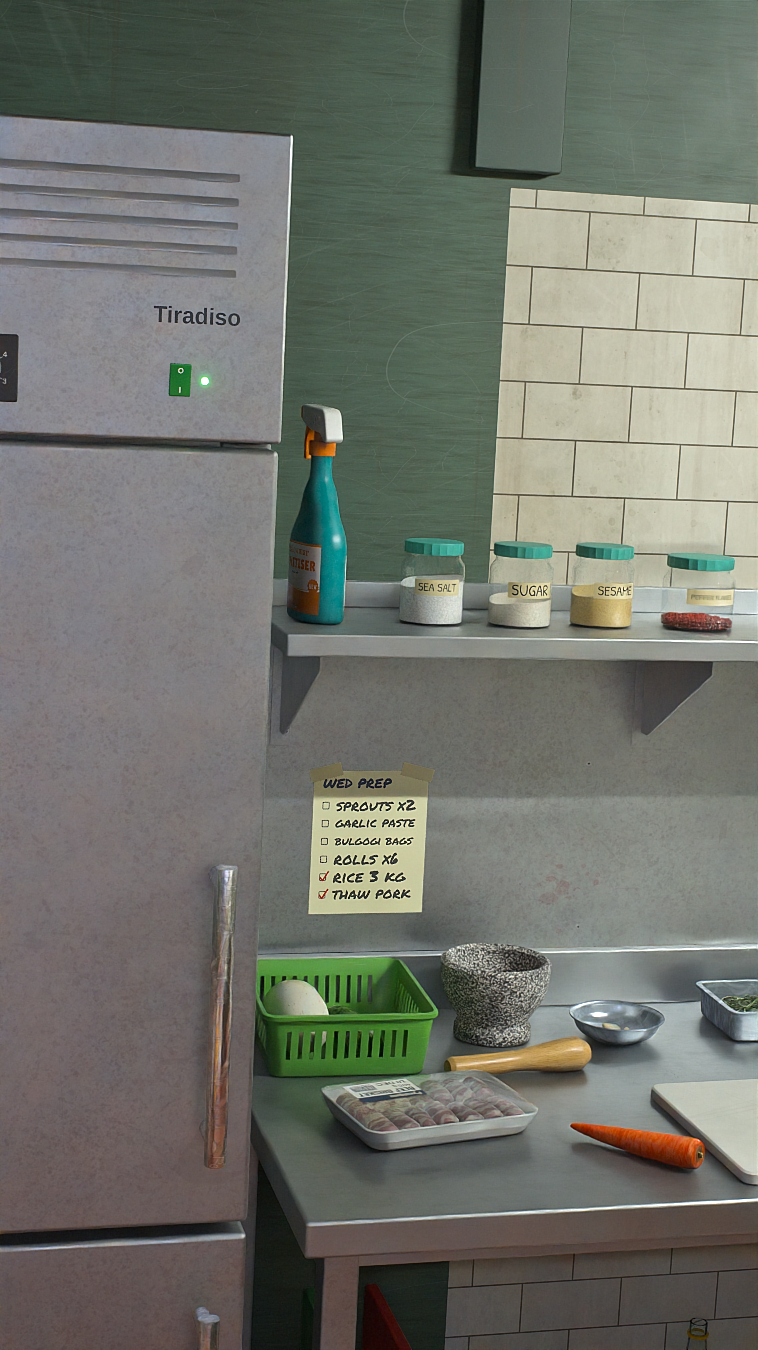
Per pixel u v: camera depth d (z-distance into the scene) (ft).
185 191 6.433
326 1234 7.282
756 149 9.400
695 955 9.912
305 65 8.875
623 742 9.713
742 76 9.329
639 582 9.608
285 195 6.506
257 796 6.795
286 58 8.852
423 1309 9.957
